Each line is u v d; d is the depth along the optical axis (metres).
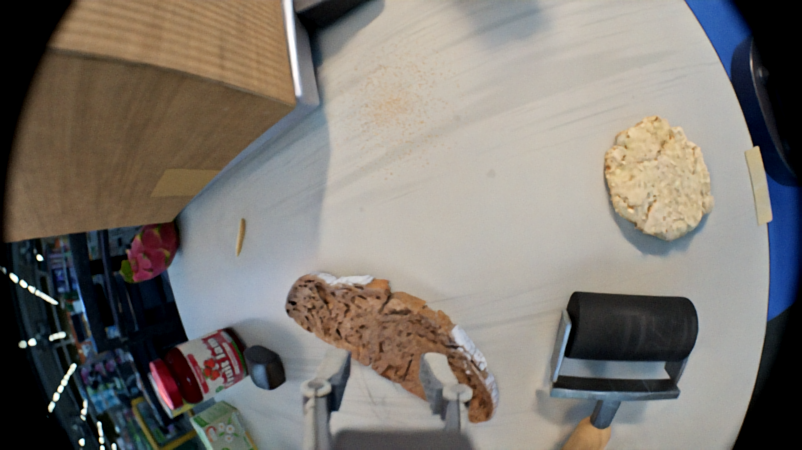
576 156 0.124
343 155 0.185
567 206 0.130
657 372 0.108
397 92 0.164
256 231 0.237
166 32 0.071
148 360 1.109
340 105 0.183
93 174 0.099
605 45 0.106
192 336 0.366
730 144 0.078
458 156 0.152
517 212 0.142
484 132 0.144
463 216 0.155
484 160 0.146
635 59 0.100
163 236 0.296
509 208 0.143
